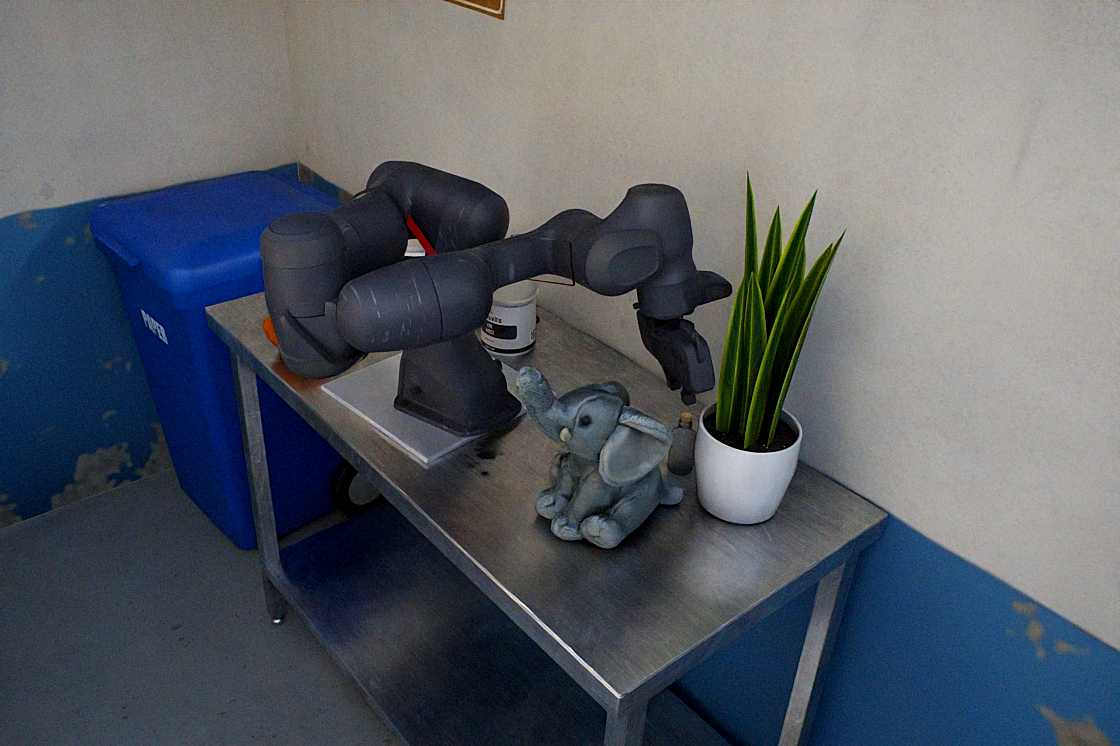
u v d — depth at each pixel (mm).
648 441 1276
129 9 2229
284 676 2172
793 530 1370
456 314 1160
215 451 2301
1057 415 1181
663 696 1924
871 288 1336
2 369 2383
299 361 1203
